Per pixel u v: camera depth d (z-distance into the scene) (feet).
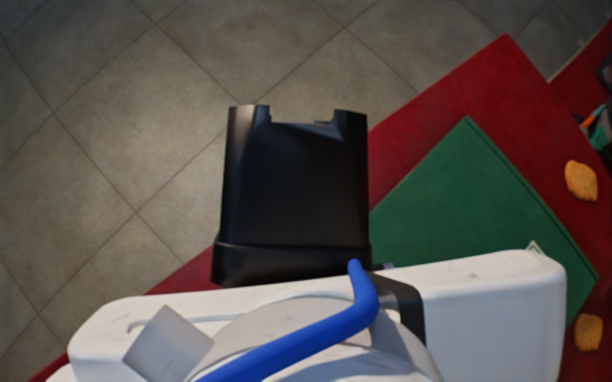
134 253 4.232
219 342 0.348
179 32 4.781
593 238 1.699
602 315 1.628
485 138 1.662
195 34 4.792
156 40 4.735
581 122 2.678
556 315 0.447
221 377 0.217
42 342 3.922
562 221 1.698
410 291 0.447
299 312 0.355
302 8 4.991
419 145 1.699
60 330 3.978
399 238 1.545
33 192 4.242
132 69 4.635
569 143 1.783
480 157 1.643
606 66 2.845
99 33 4.695
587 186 1.726
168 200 4.376
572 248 1.605
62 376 0.499
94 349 0.483
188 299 0.652
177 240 4.302
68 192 4.285
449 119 1.737
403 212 1.566
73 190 4.296
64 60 4.586
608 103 2.124
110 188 4.341
